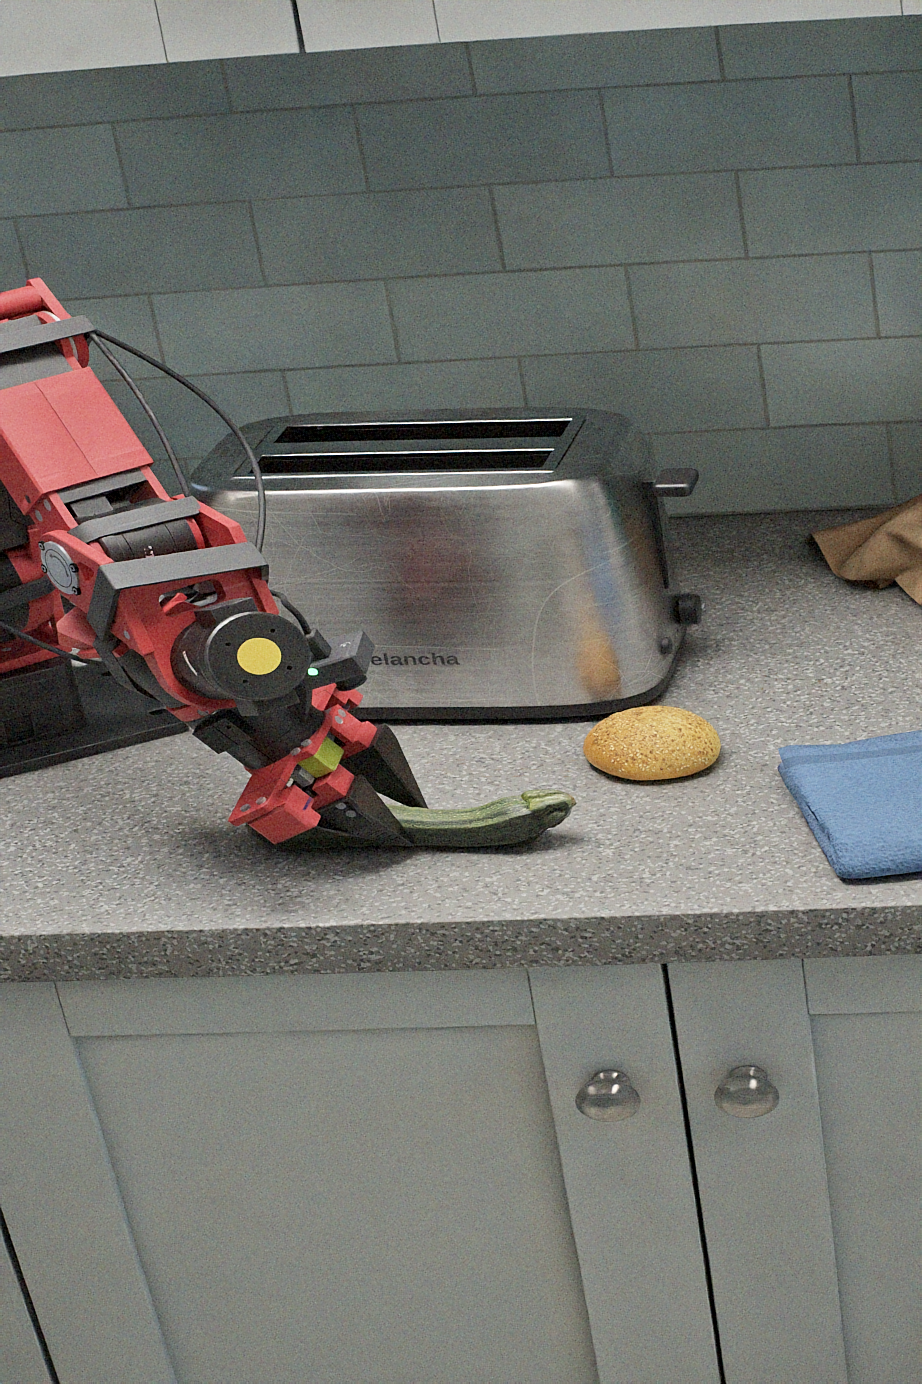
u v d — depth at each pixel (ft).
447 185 7.162
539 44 6.951
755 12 5.786
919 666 6.677
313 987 6.130
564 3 5.810
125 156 7.190
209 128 7.134
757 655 6.806
